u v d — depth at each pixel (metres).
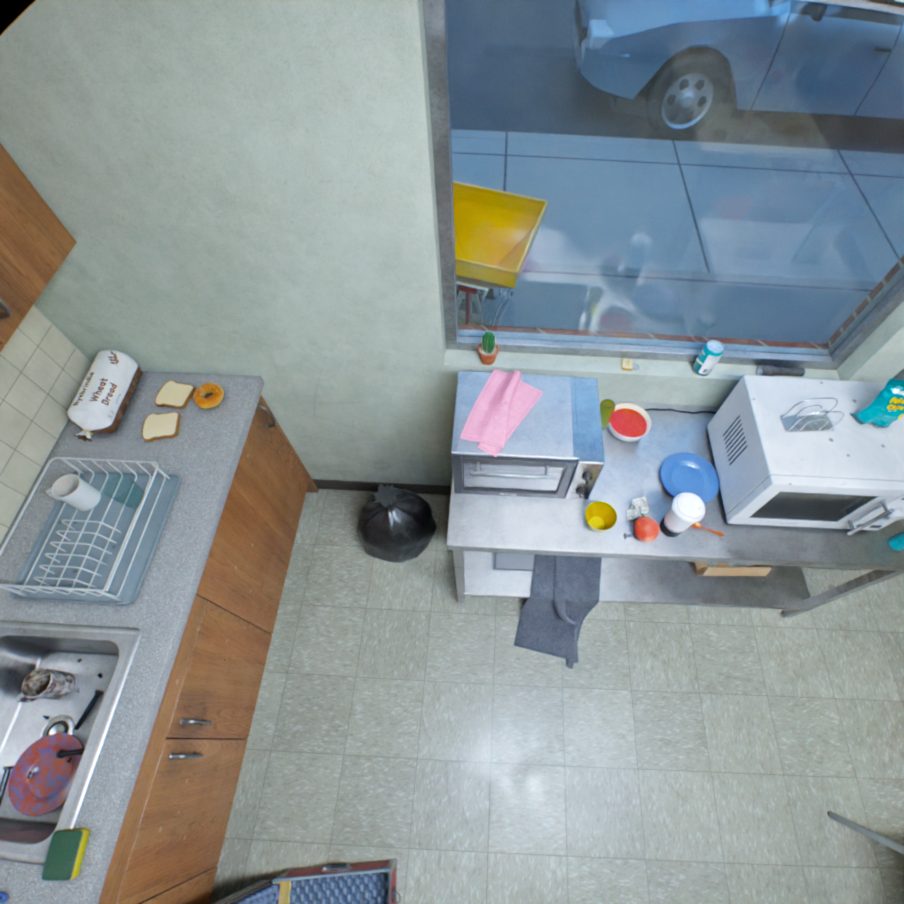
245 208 1.198
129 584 1.380
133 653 1.292
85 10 0.857
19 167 1.123
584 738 2.032
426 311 1.473
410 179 1.120
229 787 1.738
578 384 1.511
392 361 1.676
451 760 1.983
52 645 1.392
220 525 1.607
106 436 1.620
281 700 2.074
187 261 1.343
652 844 1.861
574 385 1.509
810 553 1.528
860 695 2.132
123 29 0.887
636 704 2.098
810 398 1.341
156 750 1.325
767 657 2.202
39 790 1.278
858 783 1.971
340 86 0.961
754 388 1.469
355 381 1.779
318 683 2.111
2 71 0.939
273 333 1.578
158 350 1.670
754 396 1.454
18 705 1.376
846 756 2.017
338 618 2.245
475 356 1.700
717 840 1.871
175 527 1.470
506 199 2.010
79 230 1.268
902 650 2.228
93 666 1.434
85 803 1.133
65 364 1.624
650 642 2.224
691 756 2.007
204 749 1.565
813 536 1.556
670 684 2.140
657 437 1.725
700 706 2.099
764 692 2.131
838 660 2.201
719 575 2.169
